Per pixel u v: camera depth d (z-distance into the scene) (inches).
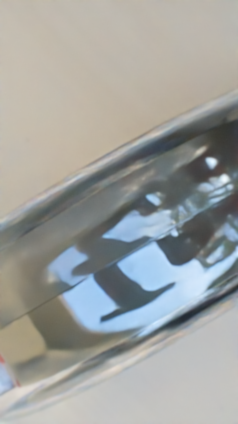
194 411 7.61
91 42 7.35
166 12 7.07
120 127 7.40
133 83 7.28
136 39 7.20
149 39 7.16
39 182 7.77
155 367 7.68
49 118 7.63
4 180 7.90
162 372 7.66
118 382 7.84
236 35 6.89
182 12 7.02
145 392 7.76
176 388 7.64
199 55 7.03
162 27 7.10
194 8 6.97
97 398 7.95
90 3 7.29
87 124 7.50
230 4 6.86
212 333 7.42
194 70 7.07
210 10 6.93
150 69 7.21
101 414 7.97
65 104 7.55
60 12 7.41
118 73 7.32
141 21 7.16
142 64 7.22
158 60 7.17
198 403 7.59
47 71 7.55
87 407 8.01
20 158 7.80
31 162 7.77
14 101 7.72
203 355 7.49
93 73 7.40
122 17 7.21
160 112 7.24
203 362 7.50
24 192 7.85
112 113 7.40
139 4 7.14
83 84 7.45
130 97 7.31
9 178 7.88
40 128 7.67
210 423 7.58
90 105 7.46
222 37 6.93
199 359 7.51
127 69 7.28
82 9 7.33
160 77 7.19
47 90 7.58
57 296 4.88
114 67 7.32
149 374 7.71
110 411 7.93
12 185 7.88
